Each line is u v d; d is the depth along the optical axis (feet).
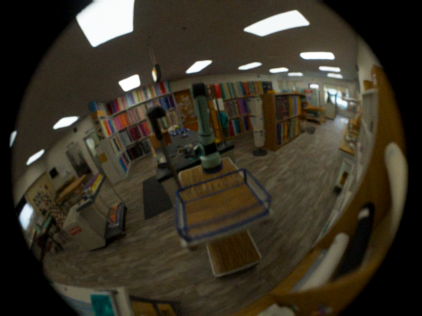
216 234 1.672
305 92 13.362
